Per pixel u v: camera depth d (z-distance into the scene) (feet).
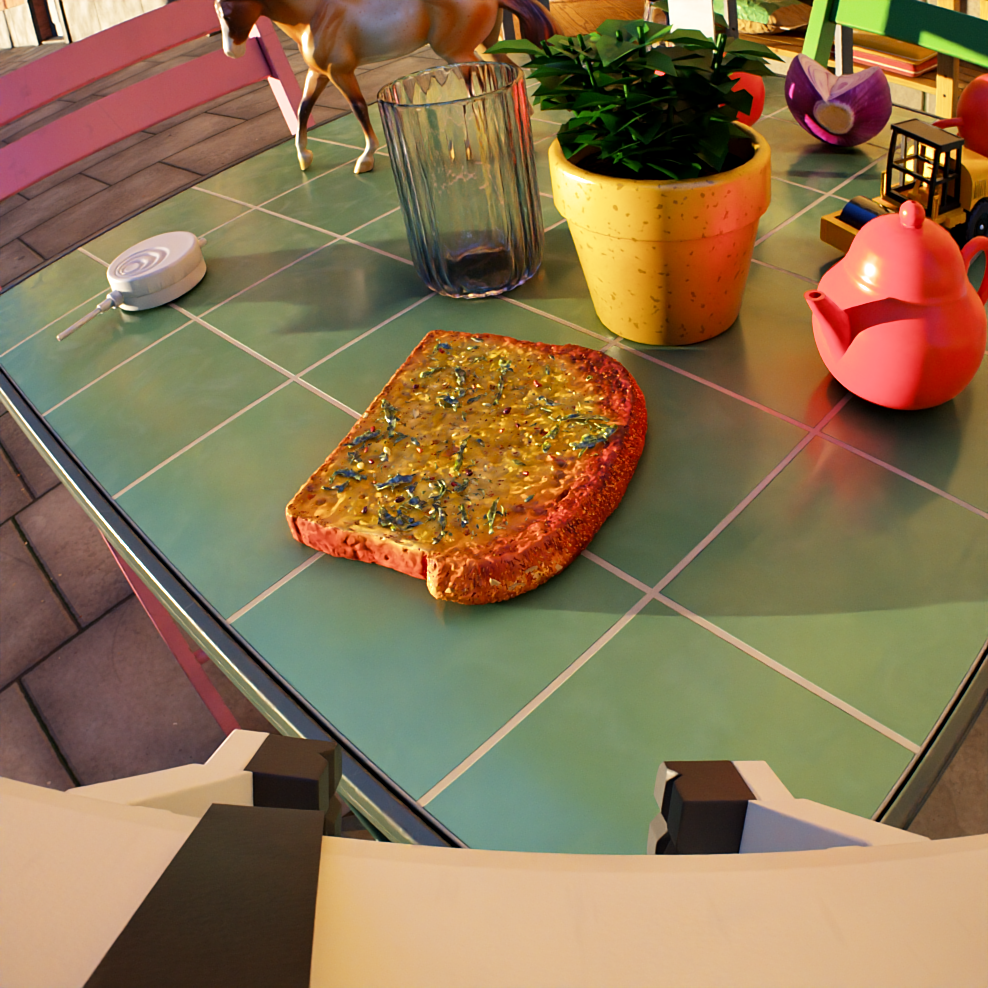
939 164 1.264
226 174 2.001
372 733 0.819
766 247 1.394
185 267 1.510
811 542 0.920
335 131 2.105
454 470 1.010
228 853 0.183
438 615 0.917
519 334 1.280
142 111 3.024
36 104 2.789
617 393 1.078
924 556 0.880
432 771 0.781
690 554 0.933
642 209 1.032
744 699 0.792
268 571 0.994
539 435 1.042
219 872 0.167
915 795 0.683
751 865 0.218
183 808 0.300
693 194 1.010
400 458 1.042
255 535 1.041
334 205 1.732
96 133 2.942
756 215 1.070
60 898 0.167
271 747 0.362
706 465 1.029
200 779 0.314
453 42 1.632
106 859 0.190
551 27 1.630
